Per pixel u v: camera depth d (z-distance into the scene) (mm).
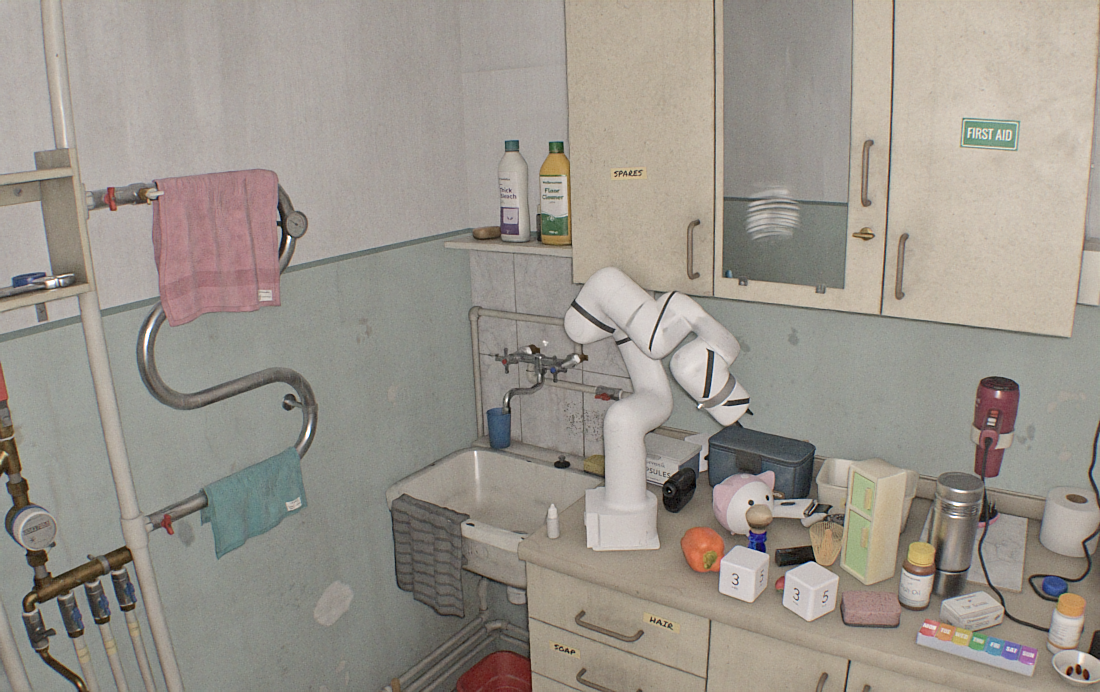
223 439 1622
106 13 1281
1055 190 1074
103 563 1346
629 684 1518
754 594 1329
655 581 1416
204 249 1420
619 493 1524
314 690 1919
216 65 1485
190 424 1551
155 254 1378
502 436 2221
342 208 1814
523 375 2214
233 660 1699
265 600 1761
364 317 1918
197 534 1591
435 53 1992
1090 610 1216
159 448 1497
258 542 1729
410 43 1914
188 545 1575
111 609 1437
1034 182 1089
